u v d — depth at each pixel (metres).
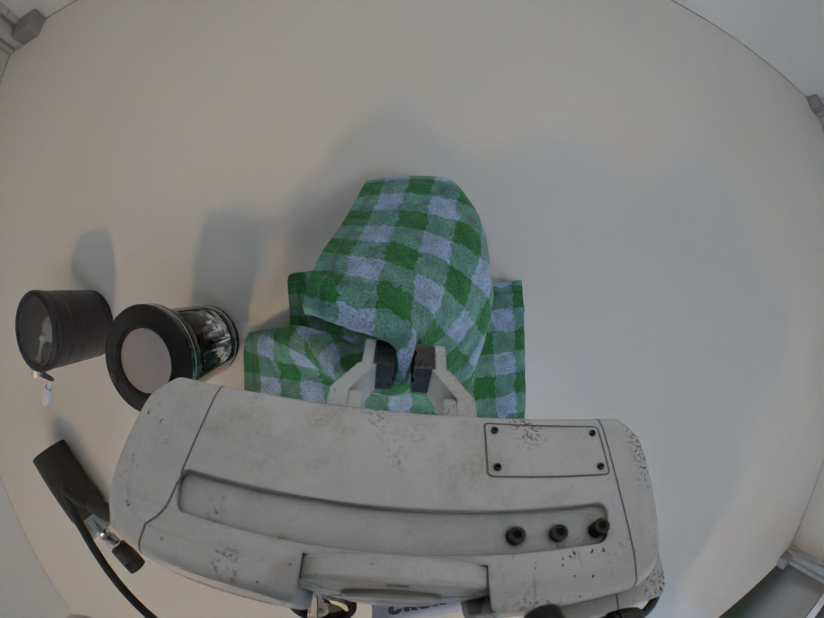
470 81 0.289
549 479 0.110
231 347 0.240
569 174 0.304
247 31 0.259
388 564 0.073
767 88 0.369
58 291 0.193
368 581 0.071
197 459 0.099
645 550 0.086
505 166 0.295
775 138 0.367
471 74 0.289
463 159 0.290
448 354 0.206
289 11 0.263
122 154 0.246
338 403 0.137
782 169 0.369
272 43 0.263
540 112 0.299
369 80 0.277
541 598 0.077
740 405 0.355
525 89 0.297
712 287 0.336
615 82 0.311
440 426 0.125
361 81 0.276
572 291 0.307
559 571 0.083
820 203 0.402
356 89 0.276
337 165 0.276
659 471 0.333
